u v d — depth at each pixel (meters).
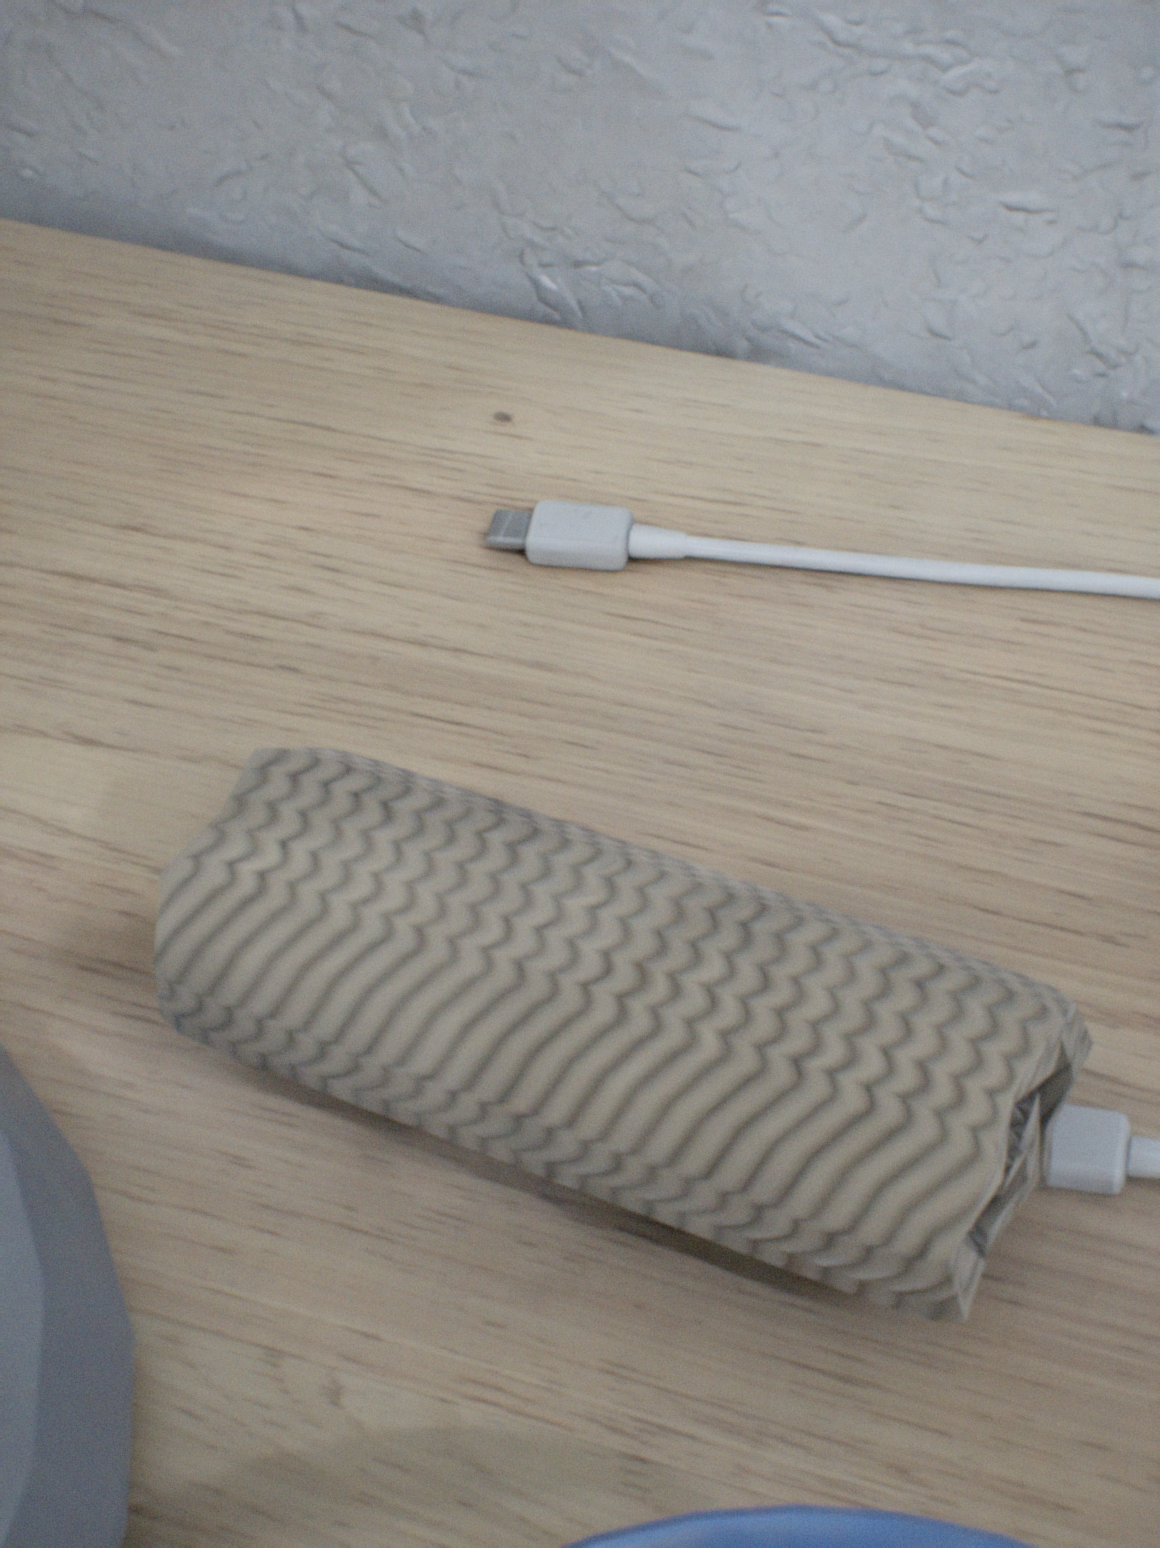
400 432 0.522
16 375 0.537
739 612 0.487
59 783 0.469
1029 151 0.489
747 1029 0.376
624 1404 0.389
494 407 0.525
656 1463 0.383
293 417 0.526
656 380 0.528
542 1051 0.382
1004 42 0.475
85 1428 0.373
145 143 0.558
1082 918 0.440
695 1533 0.309
